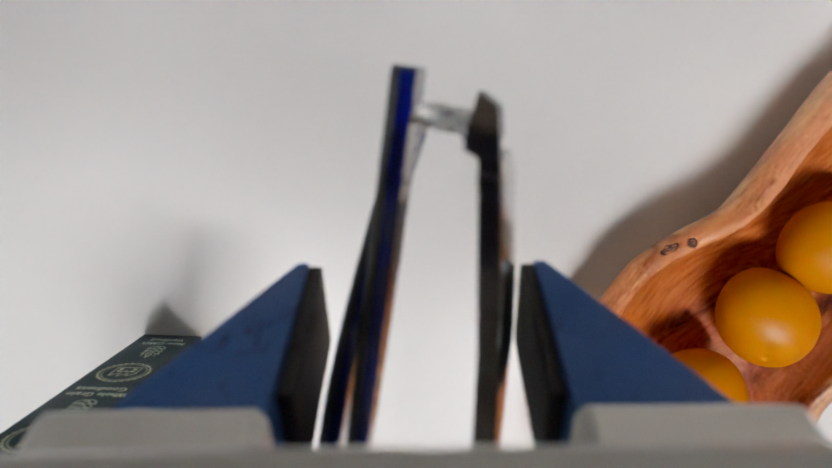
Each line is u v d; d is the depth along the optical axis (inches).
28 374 15.35
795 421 2.42
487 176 2.66
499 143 2.64
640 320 14.05
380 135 14.43
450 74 14.21
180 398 2.73
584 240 14.69
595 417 2.45
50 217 14.81
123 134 14.51
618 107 14.26
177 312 15.08
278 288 3.45
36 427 2.46
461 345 15.09
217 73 14.29
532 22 14.03
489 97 2.75
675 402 2.66
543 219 14.64
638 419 2.44
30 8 14.16
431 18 14.05
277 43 14.18
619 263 14.76
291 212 14.70
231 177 14.61
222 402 2.70
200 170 14.60
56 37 14.24
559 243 14.71
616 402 2.66
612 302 13.18
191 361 2.94
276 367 2.89
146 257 14.91
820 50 14.03
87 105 14.43
